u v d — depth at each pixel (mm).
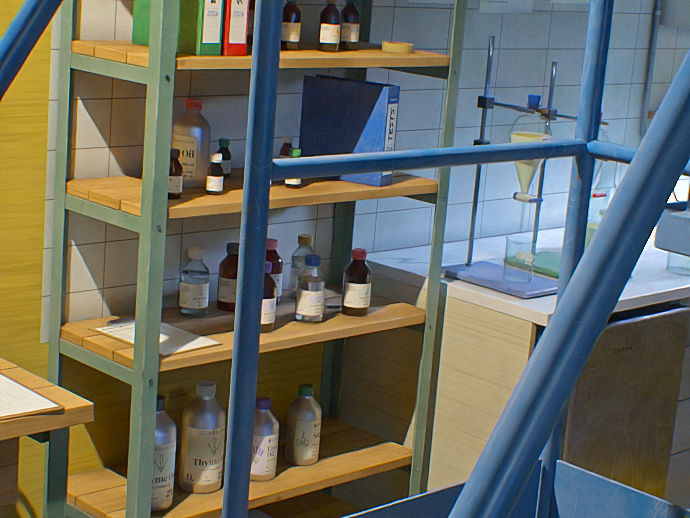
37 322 3005
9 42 1123
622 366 3434
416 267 3525
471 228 3485
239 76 3233
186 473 3091
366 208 3601
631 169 729
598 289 708
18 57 1124
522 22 3856
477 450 3373
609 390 3418
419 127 3670
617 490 1679
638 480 3592
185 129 2958
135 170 3093
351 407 3660
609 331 3366
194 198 2884
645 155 727
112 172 3053
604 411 3423
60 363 3060
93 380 3136
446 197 3302
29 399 2515
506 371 3288
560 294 1699
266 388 3497
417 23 3585
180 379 3304
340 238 3553
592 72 1638
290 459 3304
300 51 3057
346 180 3205
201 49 2777
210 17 2775
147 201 2744
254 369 1368
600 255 713
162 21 2660
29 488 3081
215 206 2847
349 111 3175
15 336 2975
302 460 3296
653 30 4251
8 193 2892
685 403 3745
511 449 691
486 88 3410
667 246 1624
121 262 3120
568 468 1727
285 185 3106
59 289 2985
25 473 3065
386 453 3420
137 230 2780
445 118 3243
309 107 3226
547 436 700
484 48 3774
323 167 1377
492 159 1547
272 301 3075
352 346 3635
